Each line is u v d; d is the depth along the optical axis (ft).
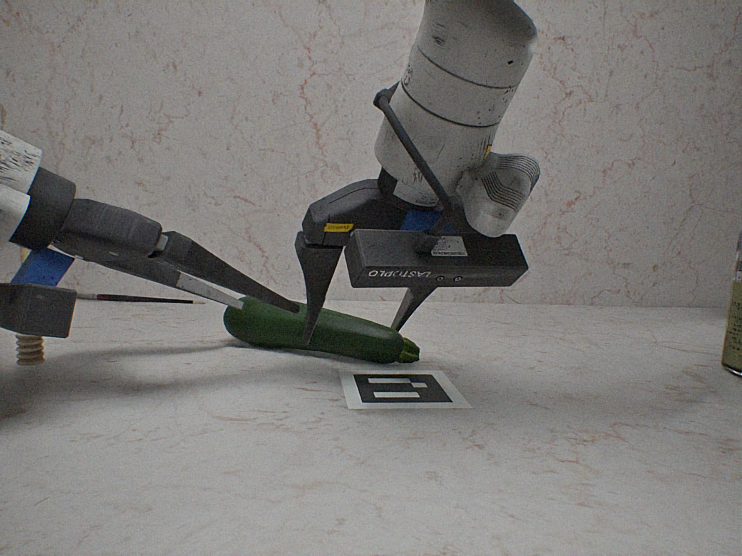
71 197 1.292
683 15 2.794
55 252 1.309
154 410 1.327
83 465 1.059
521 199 1.235
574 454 1.188
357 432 1.247
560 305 2.918
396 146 1.230
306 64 2.623
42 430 1.202
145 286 2.681
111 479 1.012
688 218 2.947
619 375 1.756
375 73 2.664
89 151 2.570
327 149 2.688
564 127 2.804
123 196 2.613
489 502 0.984
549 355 1.948
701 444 1.273
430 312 2.595
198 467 1.065
